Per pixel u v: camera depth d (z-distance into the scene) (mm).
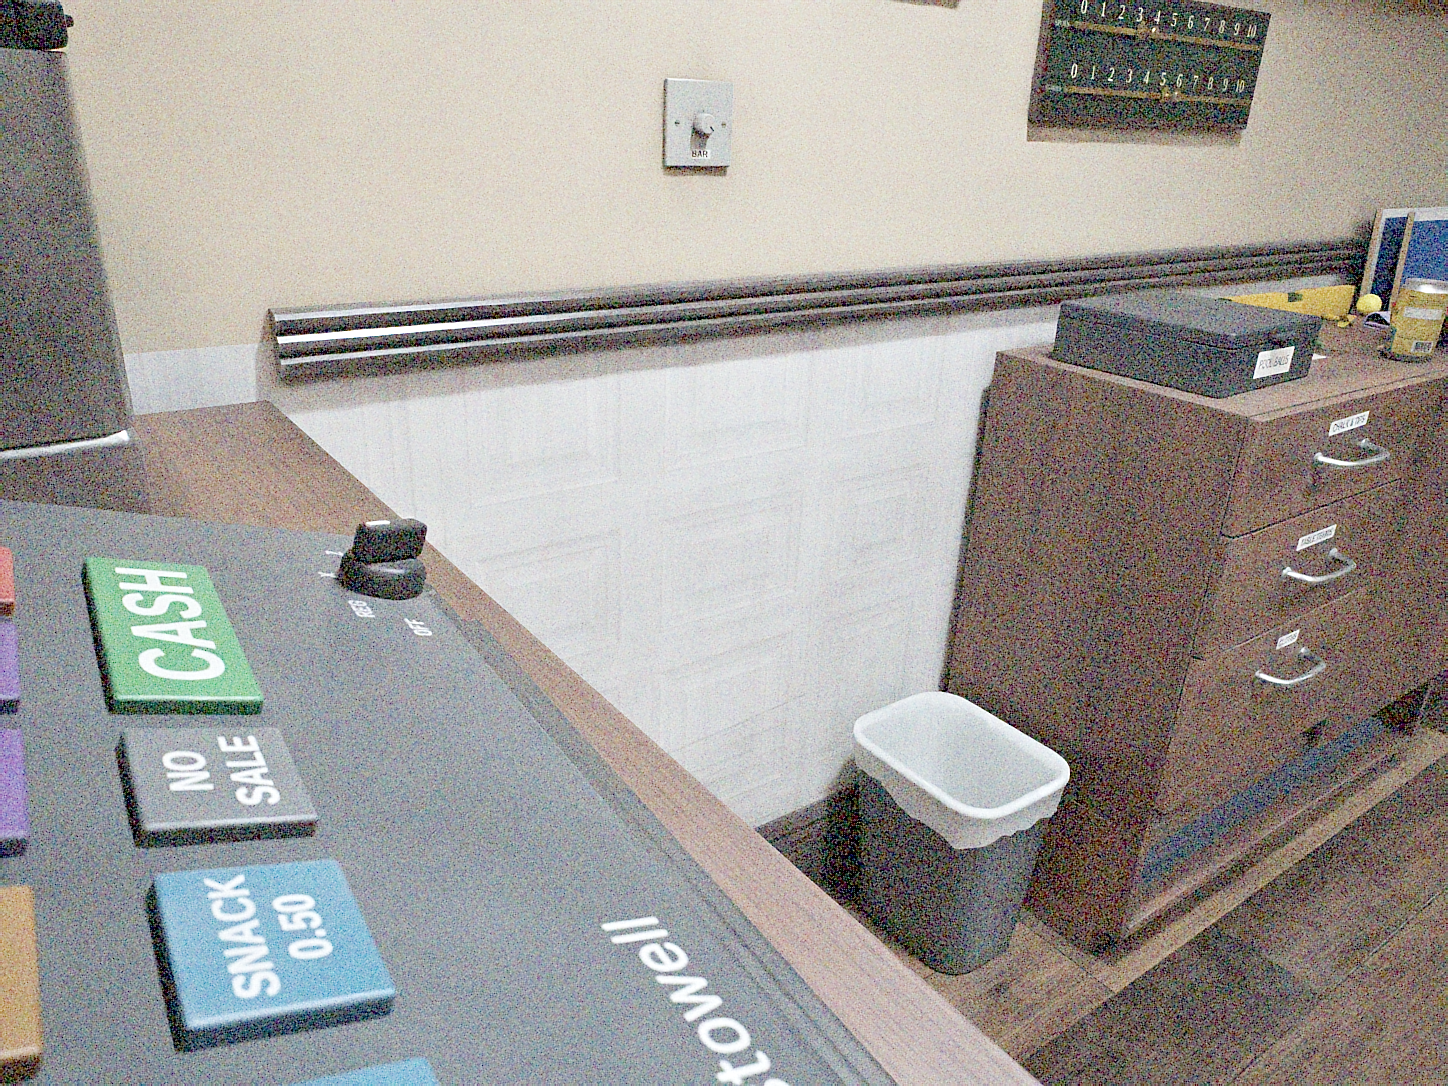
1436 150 2158
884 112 1268
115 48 803
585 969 173
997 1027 1458
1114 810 1495
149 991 141
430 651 278
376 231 963
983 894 1468
